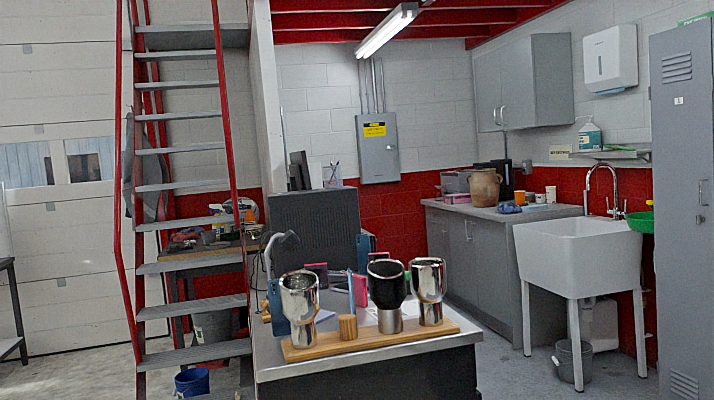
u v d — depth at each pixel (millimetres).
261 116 3108
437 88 4561
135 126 3060
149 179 3482
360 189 4466
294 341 1261
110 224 3963
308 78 4289
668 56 2033
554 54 3230
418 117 4540
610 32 2741
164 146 4009
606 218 3046
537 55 3203
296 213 2005
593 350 3030
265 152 3098
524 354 3167
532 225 3128
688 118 1974
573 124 3320
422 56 4506
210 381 3203
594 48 2874
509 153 4144
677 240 2086
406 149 4536
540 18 3545
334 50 4322
